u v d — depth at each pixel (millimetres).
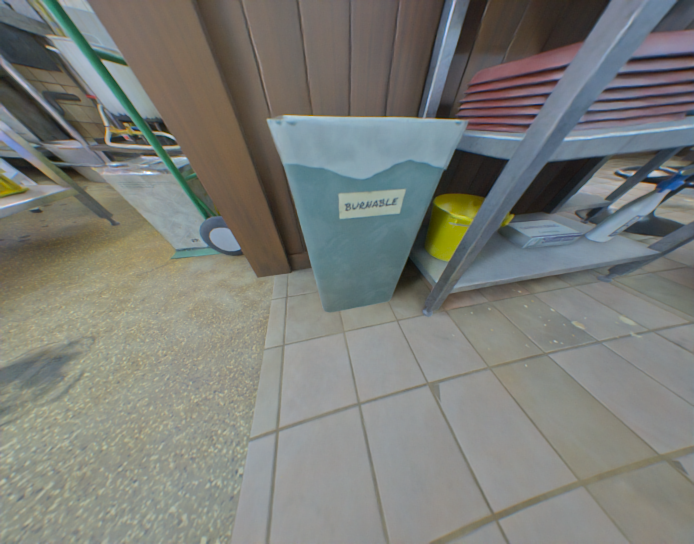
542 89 298
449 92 483
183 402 426
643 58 279
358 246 412
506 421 413
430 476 349
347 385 452
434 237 562
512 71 333
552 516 329
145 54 330
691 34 279
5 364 497
